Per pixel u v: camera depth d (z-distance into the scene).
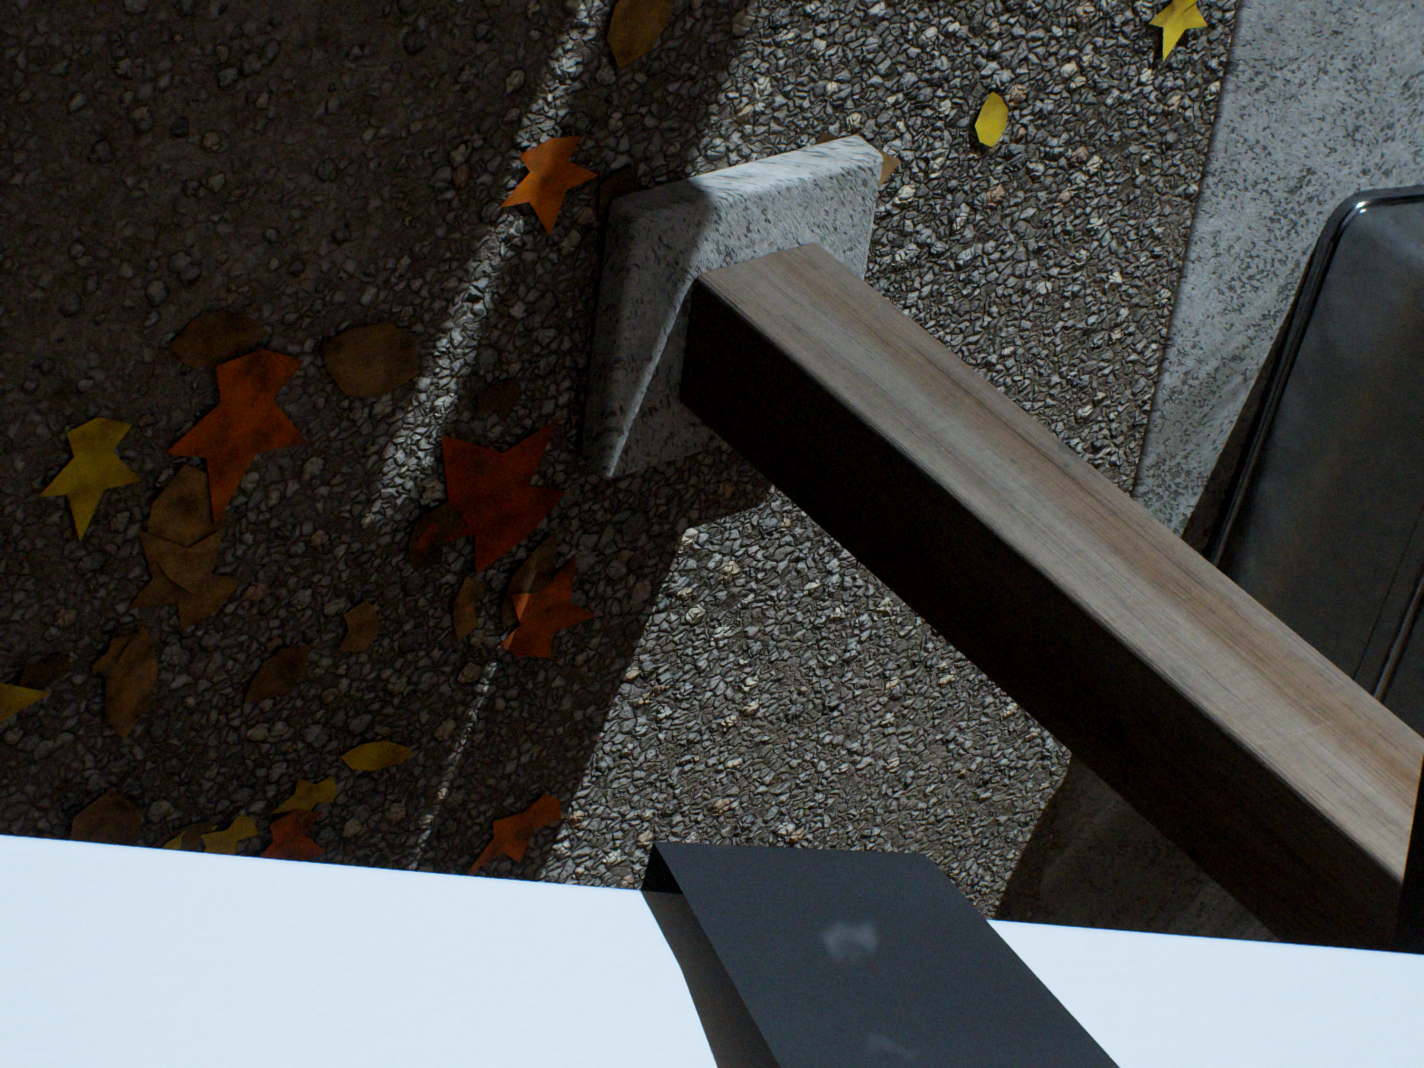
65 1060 0.067
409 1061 0.068
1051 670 1.779
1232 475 2.451
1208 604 1.755
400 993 0.073
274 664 1.970
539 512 2.032
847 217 2.010
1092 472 1.840
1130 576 1.767
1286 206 2.314
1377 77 2.297
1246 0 2.170
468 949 0.077
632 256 1.924
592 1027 0.072
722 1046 0.071
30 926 0.076
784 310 1.936
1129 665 1.724
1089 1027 0.075
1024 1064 0.067
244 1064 0.067
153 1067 0.067
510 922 0.080
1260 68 2.215
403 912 0.080
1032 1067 0.067
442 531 1.991
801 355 1.900
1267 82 2.228
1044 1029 0.070
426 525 1.982
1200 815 1.708
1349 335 2.353
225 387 1.829
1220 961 0.082
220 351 1.816
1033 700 1.798
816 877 0.083
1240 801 1.679
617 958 0.077
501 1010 0.072
